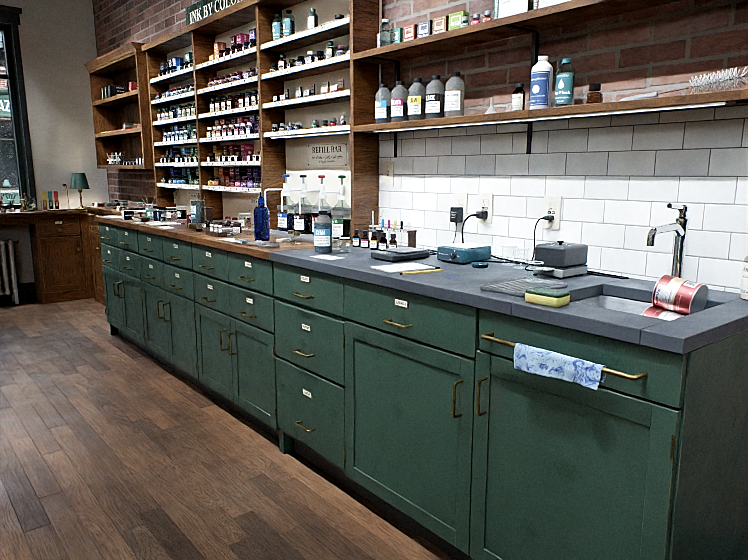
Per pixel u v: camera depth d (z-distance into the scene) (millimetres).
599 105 1765
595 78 1969
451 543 1856
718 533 1500
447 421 1817
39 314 5254
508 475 1654
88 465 2576
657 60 1813
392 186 2747
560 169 2067
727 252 1692
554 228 2105
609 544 1436
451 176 2460
